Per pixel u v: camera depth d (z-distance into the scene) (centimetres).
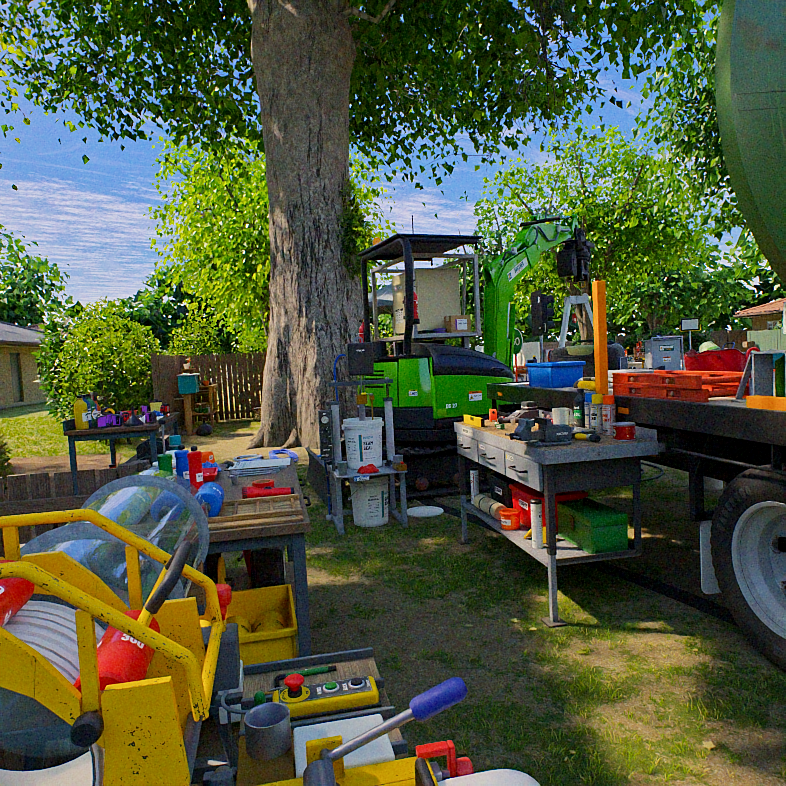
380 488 456.5
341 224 916.1
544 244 751.2
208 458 311.0
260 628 218.5
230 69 1808.1
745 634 246.2
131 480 162.8
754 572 248.4
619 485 286.8
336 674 138.7
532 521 304.4
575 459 276.4
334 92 918.4
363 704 122.2
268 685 135.5
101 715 65.4
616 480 286.4
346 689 123.9
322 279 914.1
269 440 913.8
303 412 897.2
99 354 1005.3
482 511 380.1
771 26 236.1
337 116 926.3
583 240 836.0
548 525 277.0
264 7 895.0
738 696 213.8
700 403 255.2
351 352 454.5
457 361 535.9
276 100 907.9
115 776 65.3
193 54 1303.4
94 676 64.4
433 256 579.4
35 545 112.7
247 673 140.3
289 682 121.3
